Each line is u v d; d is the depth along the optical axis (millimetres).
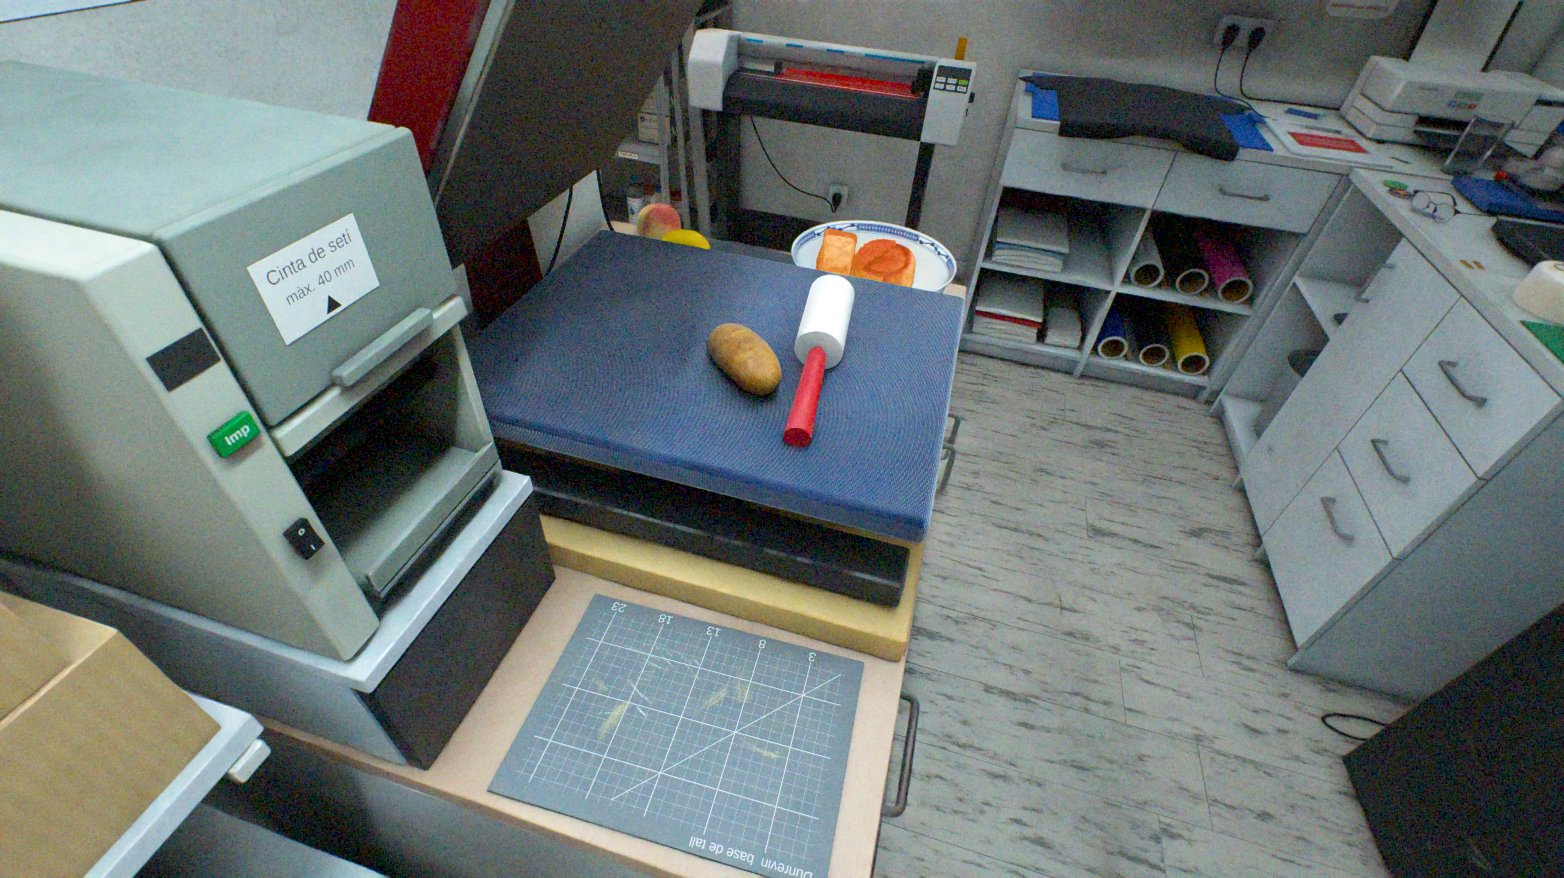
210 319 318
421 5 394
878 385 689
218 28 609
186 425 317
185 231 298
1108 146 2094
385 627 485
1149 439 2395
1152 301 2755
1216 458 2339
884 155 2969
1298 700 1669
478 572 559
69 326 285
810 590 666
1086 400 2547
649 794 550
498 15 389
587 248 875
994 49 2607
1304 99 2440
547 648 645
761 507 745
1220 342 2502
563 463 712
